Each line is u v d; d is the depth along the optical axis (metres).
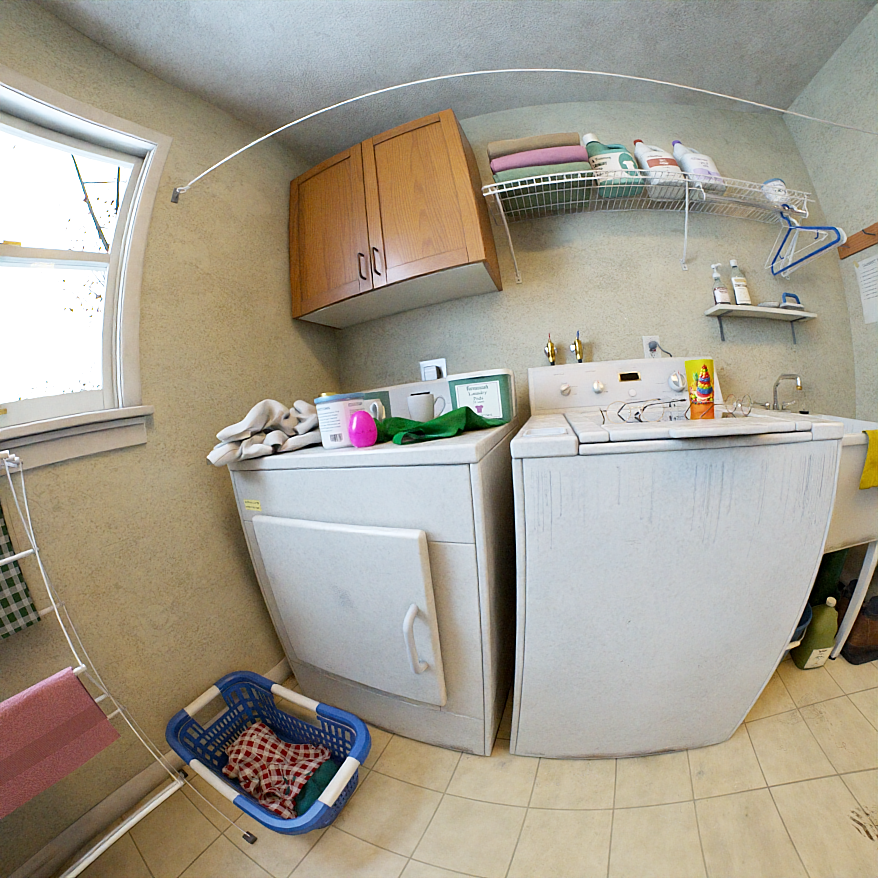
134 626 0.547
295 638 0.752
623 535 0.441
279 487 0.691
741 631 0.352
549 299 1.088
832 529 0.339
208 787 0.433
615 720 0.484
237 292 0.943
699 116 0.523
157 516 0.684
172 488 0.738
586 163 0.685
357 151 0.920
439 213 0.877
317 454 0.623
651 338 0.957
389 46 0.518
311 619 0.698
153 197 0.538
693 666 0.402
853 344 0.456
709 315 0.832
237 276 0.934
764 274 0.661
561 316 1.084
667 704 0.429
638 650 0.450
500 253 1.120
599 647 0.482
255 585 0.978
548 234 1.029
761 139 0.402
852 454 0.287
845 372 0.514
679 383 0.781
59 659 0.301
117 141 0.346
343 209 1.003
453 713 0.627
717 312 0.776
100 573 0.494
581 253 0.998
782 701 0.336
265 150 0.921
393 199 0.923
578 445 0.460
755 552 0.338
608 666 0.479
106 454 0.554
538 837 0.333
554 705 0.539
